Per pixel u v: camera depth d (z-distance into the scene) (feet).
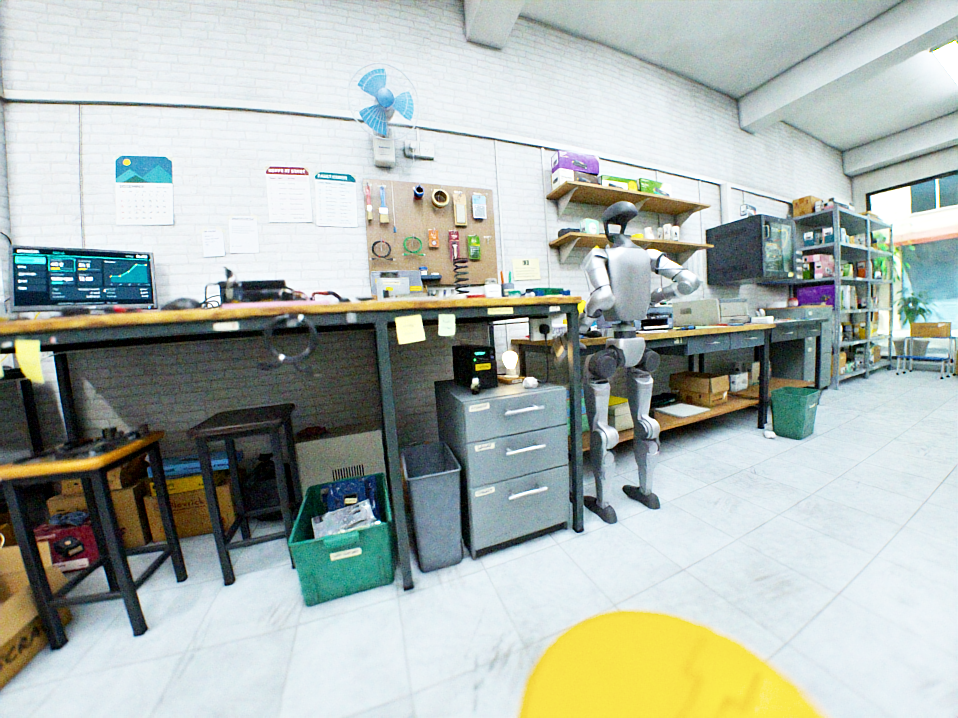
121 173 4.133
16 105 3.578
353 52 5.153
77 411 4.115
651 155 7.675
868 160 10.902
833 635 2.133
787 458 5.186
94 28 3.817
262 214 4.867
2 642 1.947
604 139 7.129
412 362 5.871
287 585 3.200
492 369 3.905
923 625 2.042
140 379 4.403
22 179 3.684
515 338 6.593
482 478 3.405
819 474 4.529
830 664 1.932
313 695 2.091
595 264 3.672
